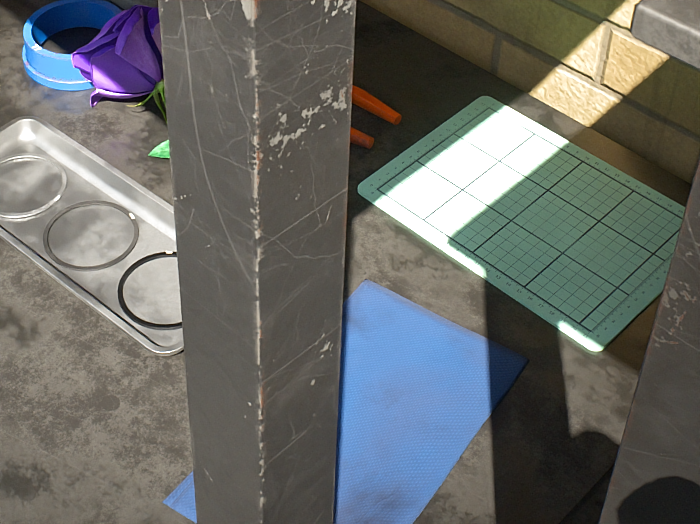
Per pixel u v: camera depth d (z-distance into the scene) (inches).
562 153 42.24
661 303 15.66
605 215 39.90
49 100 45.13
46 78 45.51
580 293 37.35
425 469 32.74
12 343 36.38
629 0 41.76
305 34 13.24
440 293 37.60
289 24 12.96
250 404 16.50
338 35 13.70
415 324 36.55
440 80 45.64
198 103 14.04
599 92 44.58
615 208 40.14
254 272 14.81
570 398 34.52
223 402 17.12
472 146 42.60
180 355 35.93
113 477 32.81
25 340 36.46
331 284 16.19
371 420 33.95
